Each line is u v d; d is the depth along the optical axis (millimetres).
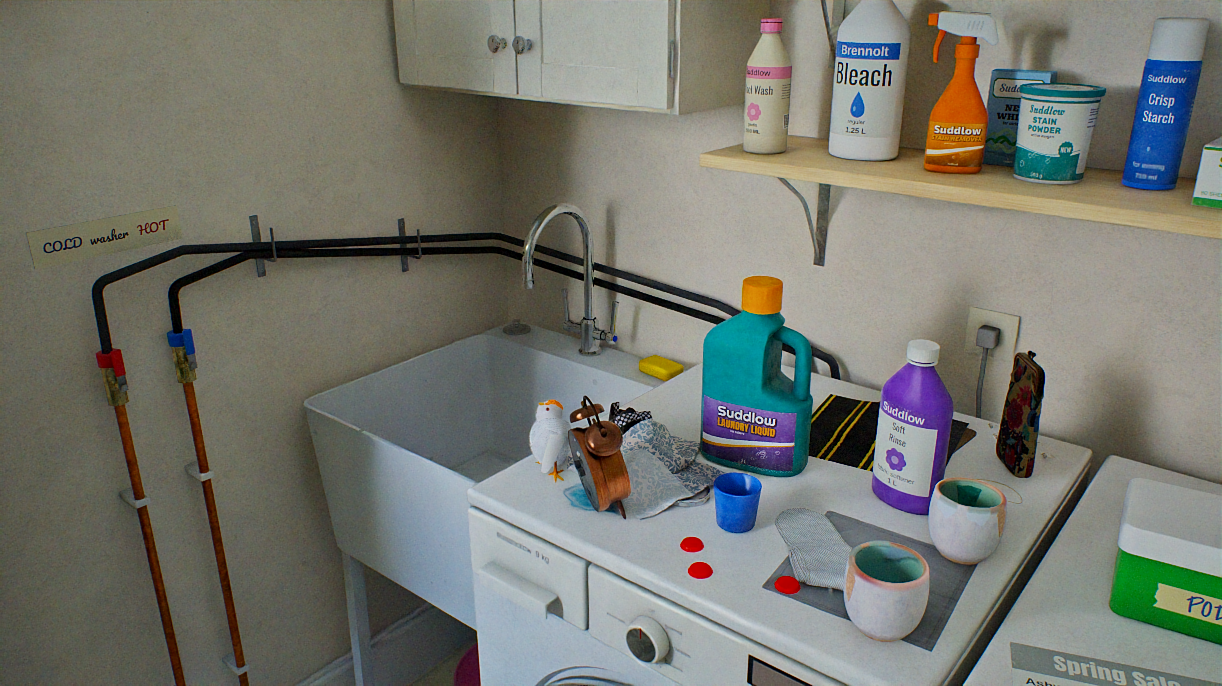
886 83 1403
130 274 1525
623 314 2095
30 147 1417
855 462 1401
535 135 2108
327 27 1766
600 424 1205
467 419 2212
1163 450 1454
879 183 1339
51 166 1446
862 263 1687
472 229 2180
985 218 1525
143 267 1540
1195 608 1014
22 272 1447
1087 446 1527
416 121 1981
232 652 1912
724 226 1854
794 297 1799
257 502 1882
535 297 2262
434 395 2117
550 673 1336
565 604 1256
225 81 1633
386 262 2003
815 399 1614
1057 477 1360
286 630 2014
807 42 1633
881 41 1382
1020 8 1403
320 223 1851
